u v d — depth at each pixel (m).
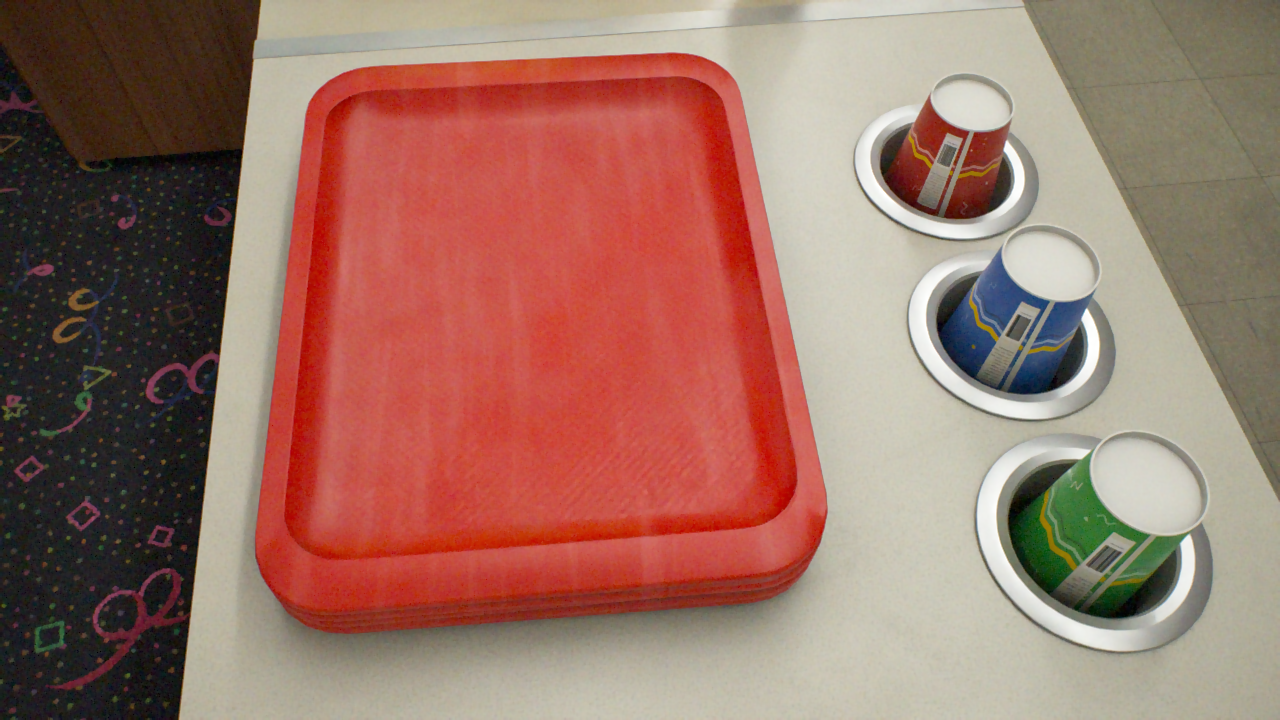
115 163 2.084
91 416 1.760
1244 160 2.165
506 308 0.636
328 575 0.521
